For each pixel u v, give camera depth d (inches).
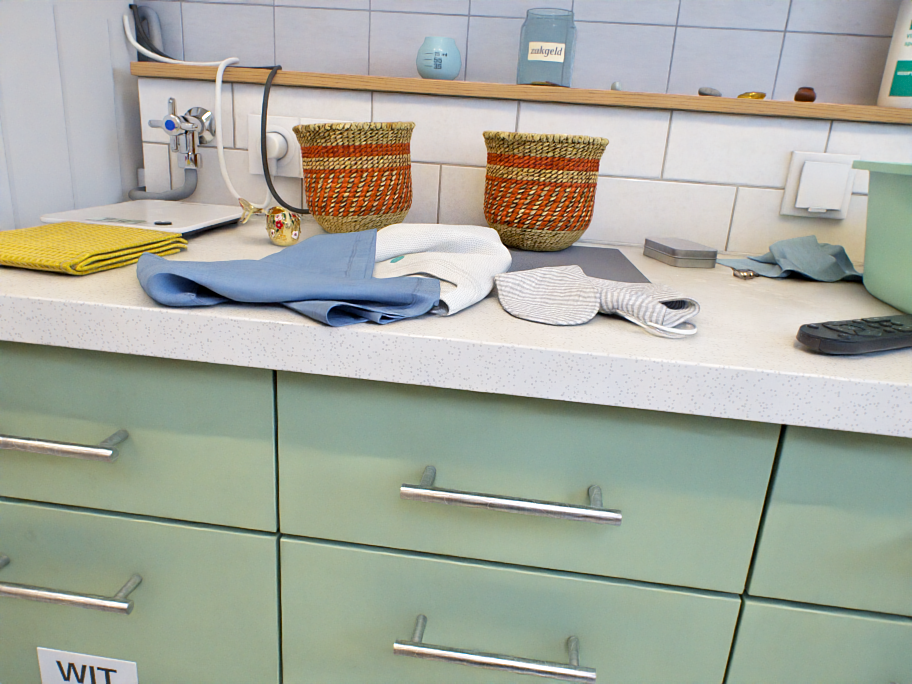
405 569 22.04
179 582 23.39
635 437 19.66
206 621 23.75
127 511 22.77
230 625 23.67
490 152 30.99
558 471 20.30
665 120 34.63
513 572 21.55
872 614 20.64
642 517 20.40
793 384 17.62
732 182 35.11
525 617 22.00
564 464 20.20
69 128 34.96
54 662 25.20
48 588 22.49
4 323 20.08
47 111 33.33
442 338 18.49
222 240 30.43
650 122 34.75
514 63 39.50
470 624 22.36
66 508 23.23
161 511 22.59
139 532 22.97
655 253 33.01
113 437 21.23
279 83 36.09
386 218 32.06
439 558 21.89
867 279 27.37
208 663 24.32
